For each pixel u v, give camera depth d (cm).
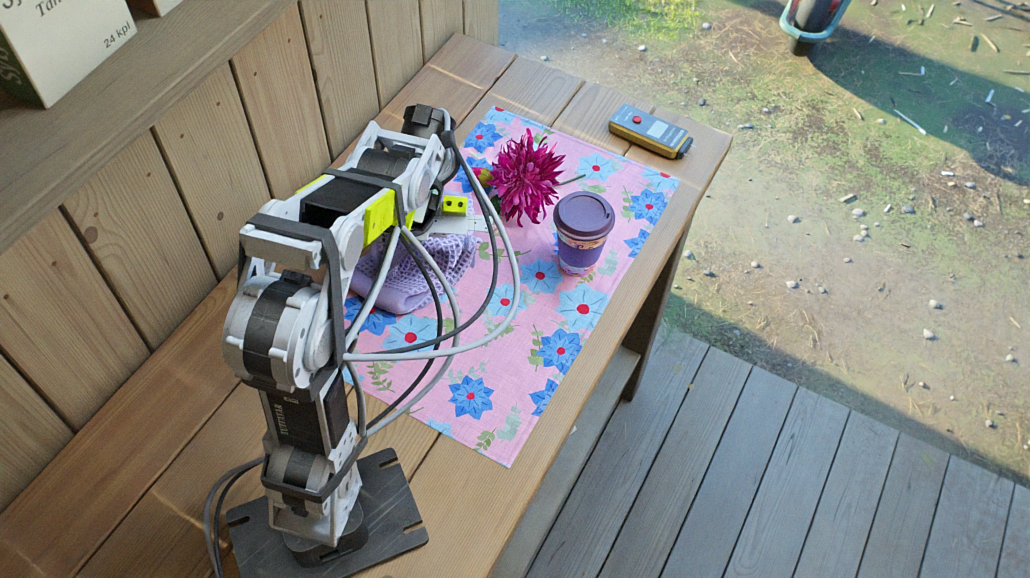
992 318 219.5
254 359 67.3
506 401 108.7
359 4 122.7
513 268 88.0
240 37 74.0
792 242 233.7
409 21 137.7
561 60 278.4
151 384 109.6
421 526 98.9
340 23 120.4
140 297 106.3
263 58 108.3
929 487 191.6
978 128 261.5
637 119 135.7
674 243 126.0
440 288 117.5
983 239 235.2
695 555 181.8
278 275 71.6
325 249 66.2
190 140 102.4
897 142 257.4
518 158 122.7
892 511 188.1
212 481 101.9
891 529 185.7
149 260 104.9
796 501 189.2
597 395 179.7
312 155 128.4
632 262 122.4
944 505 189.1
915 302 222.2
